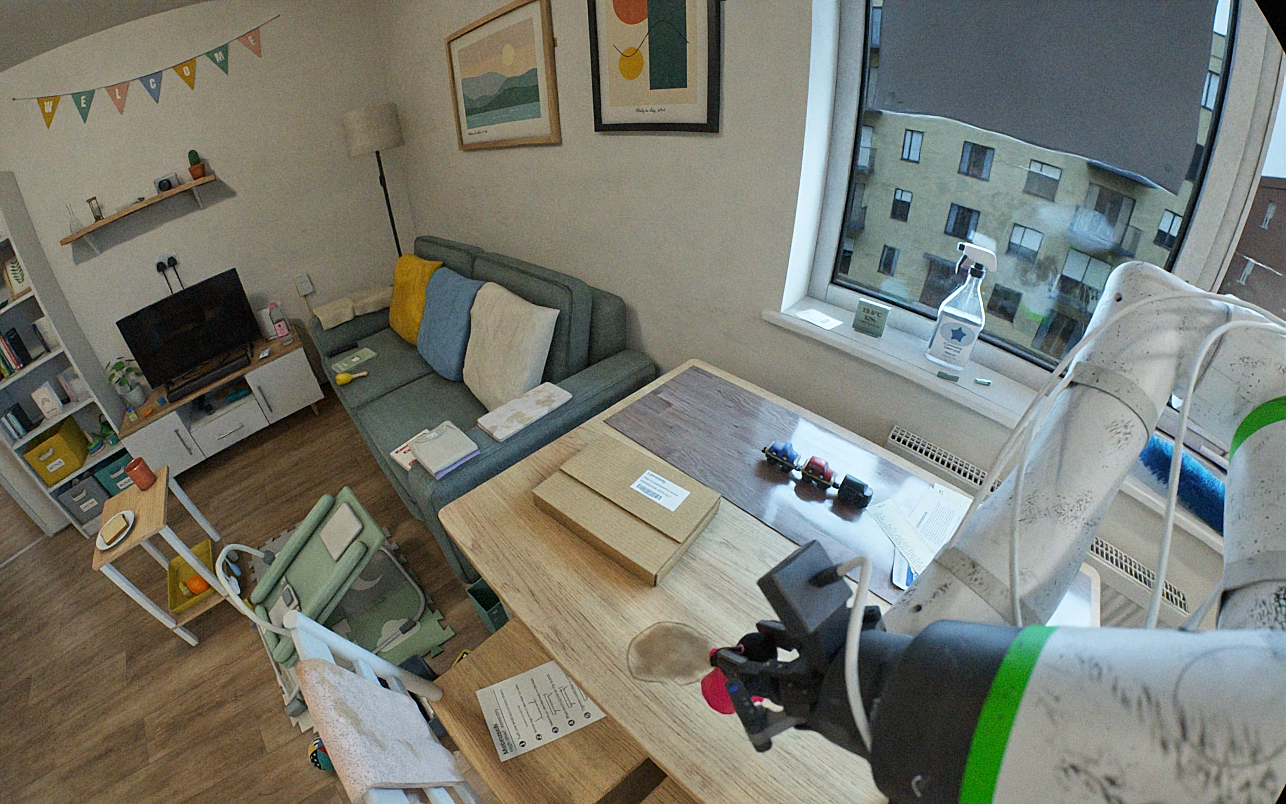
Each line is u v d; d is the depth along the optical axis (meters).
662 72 0.873
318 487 1.817
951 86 0.556
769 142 0.798
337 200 2.132
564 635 0.535
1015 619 0.167
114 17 0.795
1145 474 0.442
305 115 1.766
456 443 1.013
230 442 1.911
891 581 0.538
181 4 1.006
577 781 0.585
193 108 1.351
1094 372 0.223
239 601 0.856
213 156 1.545
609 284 1.435
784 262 0.923
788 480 0.725
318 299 2.327
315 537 1.207
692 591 0.575
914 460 0.775
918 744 0.118
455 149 1.756
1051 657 0.093
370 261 2.451
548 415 1.161
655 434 0.850
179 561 1.266
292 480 1.860
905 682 0.141
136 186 1.329
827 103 0.741
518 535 0.675
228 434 1.854
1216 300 0.134
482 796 0.866
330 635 0.481
